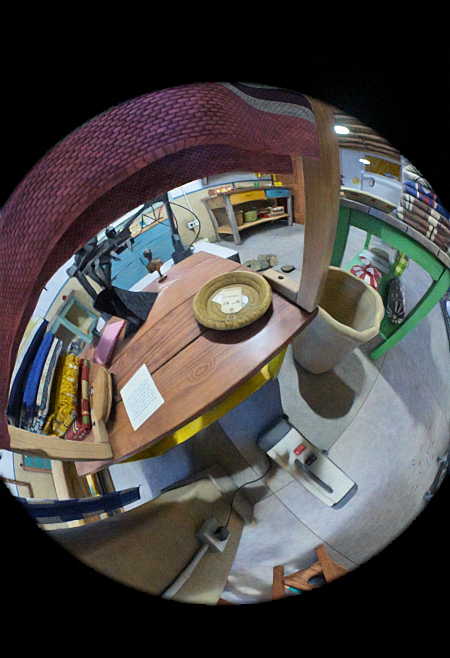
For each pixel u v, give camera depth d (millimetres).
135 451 190
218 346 252
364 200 134
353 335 268
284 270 1062
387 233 147
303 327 238
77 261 244
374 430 340
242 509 292
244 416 629
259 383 588
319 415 516
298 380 639
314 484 186
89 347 440
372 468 230
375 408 394
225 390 209
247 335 247
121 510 194
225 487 375
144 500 422
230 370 223
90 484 450
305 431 502
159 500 242
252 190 1023
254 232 1801
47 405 115
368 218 177
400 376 376
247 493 406
